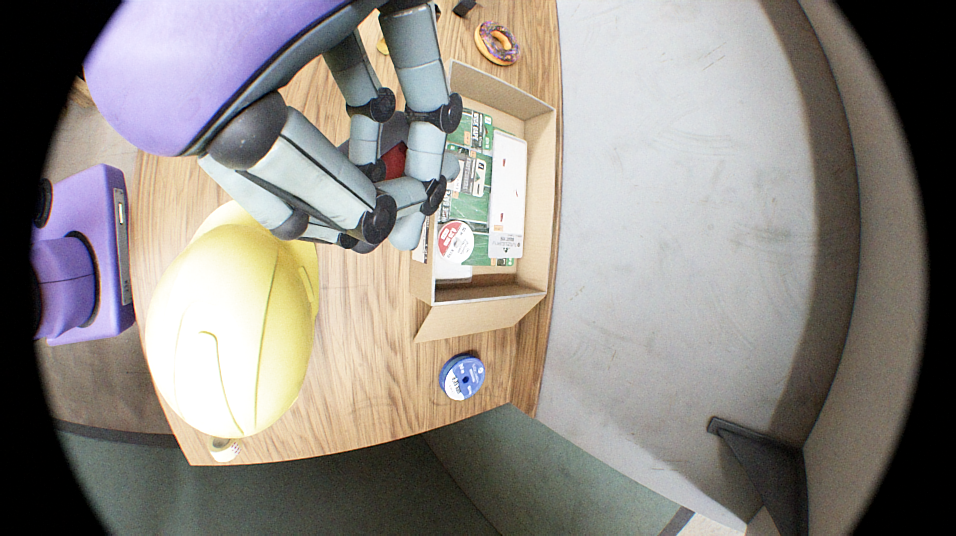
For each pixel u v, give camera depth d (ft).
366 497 2.385
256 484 1.946
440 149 0.311
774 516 0.211
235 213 0.726
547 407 1.581
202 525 0.943
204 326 0.404
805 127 0.350
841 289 0.317
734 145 0.644
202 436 0.676
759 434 0.535
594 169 1.251
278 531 1.466
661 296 1.000
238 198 0.196
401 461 3.147
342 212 0.215
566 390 1.457
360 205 0.224
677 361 0.923
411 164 0.318
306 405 1.033
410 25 0.165
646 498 0.957
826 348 0.358
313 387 1.051
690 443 0.808
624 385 1.143
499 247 1.474
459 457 2.746
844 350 0.279
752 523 0.386
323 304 1.048
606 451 1.188
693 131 0.784
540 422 1.685
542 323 1.593
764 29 0.311
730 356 0.720
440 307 1.091
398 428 1.356
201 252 0.435
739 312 0.700
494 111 1.380
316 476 2.484
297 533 1.553
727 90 0.595
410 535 1.966
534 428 1.732
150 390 1.643
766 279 0.602
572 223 1.404
